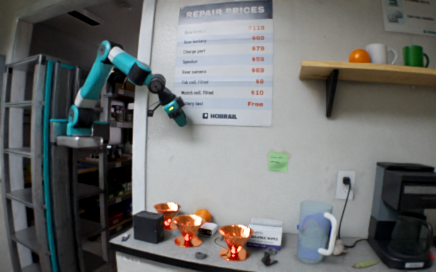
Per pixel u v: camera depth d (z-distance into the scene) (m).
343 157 0.944
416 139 0.857
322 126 0.965
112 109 3.416
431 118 0.835
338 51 0.937
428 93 0.836
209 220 1.047
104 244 1.543
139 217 0.871
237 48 1.046
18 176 1.587
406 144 0.870
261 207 1.037
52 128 1.090
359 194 0.927
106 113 1.442
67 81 1.213
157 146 1.159
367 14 0.894
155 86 0.925
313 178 0.978
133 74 0.898
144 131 1.158
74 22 2.366
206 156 1.096
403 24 0.849
